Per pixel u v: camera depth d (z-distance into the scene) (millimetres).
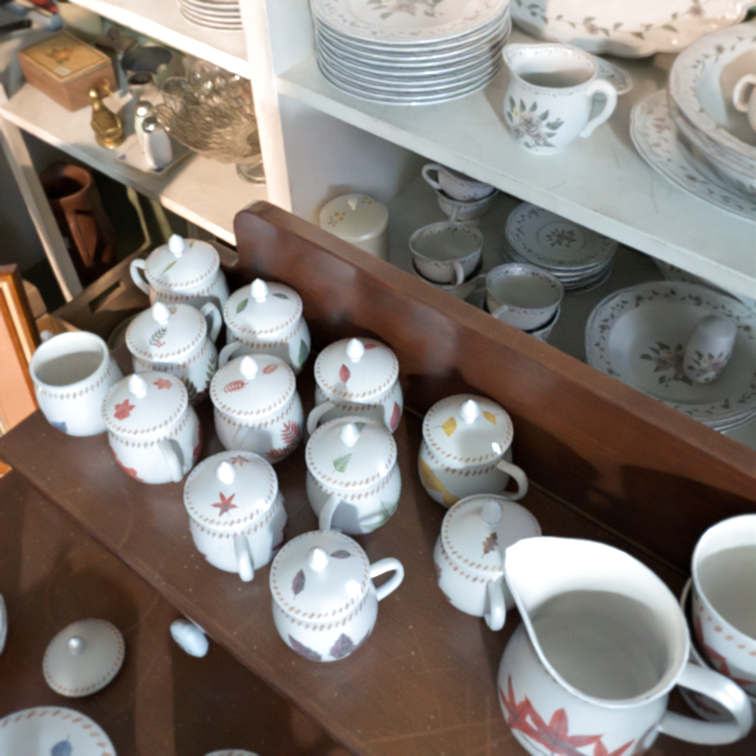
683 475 488
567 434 533
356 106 866
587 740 433
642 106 805
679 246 716
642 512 533
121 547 569
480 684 503
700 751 475
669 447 481
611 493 542
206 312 629
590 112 775
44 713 532
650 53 872
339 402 569
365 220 1038
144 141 1233
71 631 613
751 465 456
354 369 565
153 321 598
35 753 510
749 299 1005
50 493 598
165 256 643
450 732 486
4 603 645
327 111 889
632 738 436
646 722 433
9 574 660
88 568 662
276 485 519
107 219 1875
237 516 502
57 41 1404
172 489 597
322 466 522
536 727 448
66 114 1373
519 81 751
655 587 438
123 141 1314
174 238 630
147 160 1260
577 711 420
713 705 456
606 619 504
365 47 819
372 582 498
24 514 695
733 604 482
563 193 766
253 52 903
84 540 677
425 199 1206
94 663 595
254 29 879
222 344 684
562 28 921
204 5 924
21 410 1047
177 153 1280
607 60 907
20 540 679
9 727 526
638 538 553
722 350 898
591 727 425
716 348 896
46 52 1382
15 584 655
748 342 949
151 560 562
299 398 589
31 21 1401
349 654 500
